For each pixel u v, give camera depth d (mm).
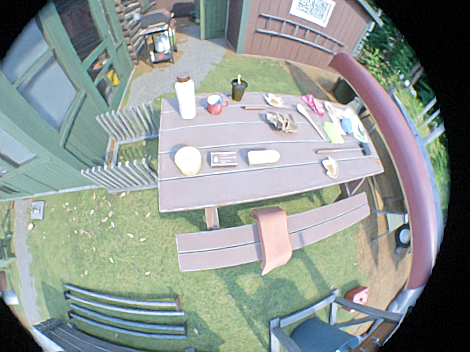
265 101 891
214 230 903
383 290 847
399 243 1023
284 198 1424
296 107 893
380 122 979
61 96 734
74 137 992
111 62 1538
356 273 1067
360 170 736
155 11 1354
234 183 690
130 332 842
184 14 3898
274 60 2446
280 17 1544
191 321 992
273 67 2309
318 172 719
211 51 2460
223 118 823
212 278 1161
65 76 752
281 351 791
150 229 1302
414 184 585
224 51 2474
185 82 599
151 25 1450
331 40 1715
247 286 1131
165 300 1065
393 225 844
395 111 764
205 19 2210
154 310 1015
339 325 716
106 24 1010
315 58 2322
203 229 1318
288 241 843
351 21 1006
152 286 1109
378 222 1281
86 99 1105
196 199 662
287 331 904
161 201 655
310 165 732
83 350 416
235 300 1082
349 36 1401
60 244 1148
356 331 668
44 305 722
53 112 682
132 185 1403
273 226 868
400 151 751
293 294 1074
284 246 827
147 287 1101
